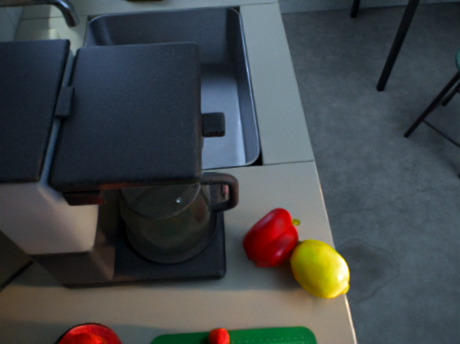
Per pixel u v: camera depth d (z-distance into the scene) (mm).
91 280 635
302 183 774
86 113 452
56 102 451
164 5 1052
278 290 669
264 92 894
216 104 1093
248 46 970
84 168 414
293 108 870
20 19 1028
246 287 672
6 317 650
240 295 666
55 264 574
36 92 454
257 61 944
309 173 786
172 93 466
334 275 613
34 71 471
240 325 641
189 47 506
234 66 1159
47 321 646
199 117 454
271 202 754
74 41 983
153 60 494
